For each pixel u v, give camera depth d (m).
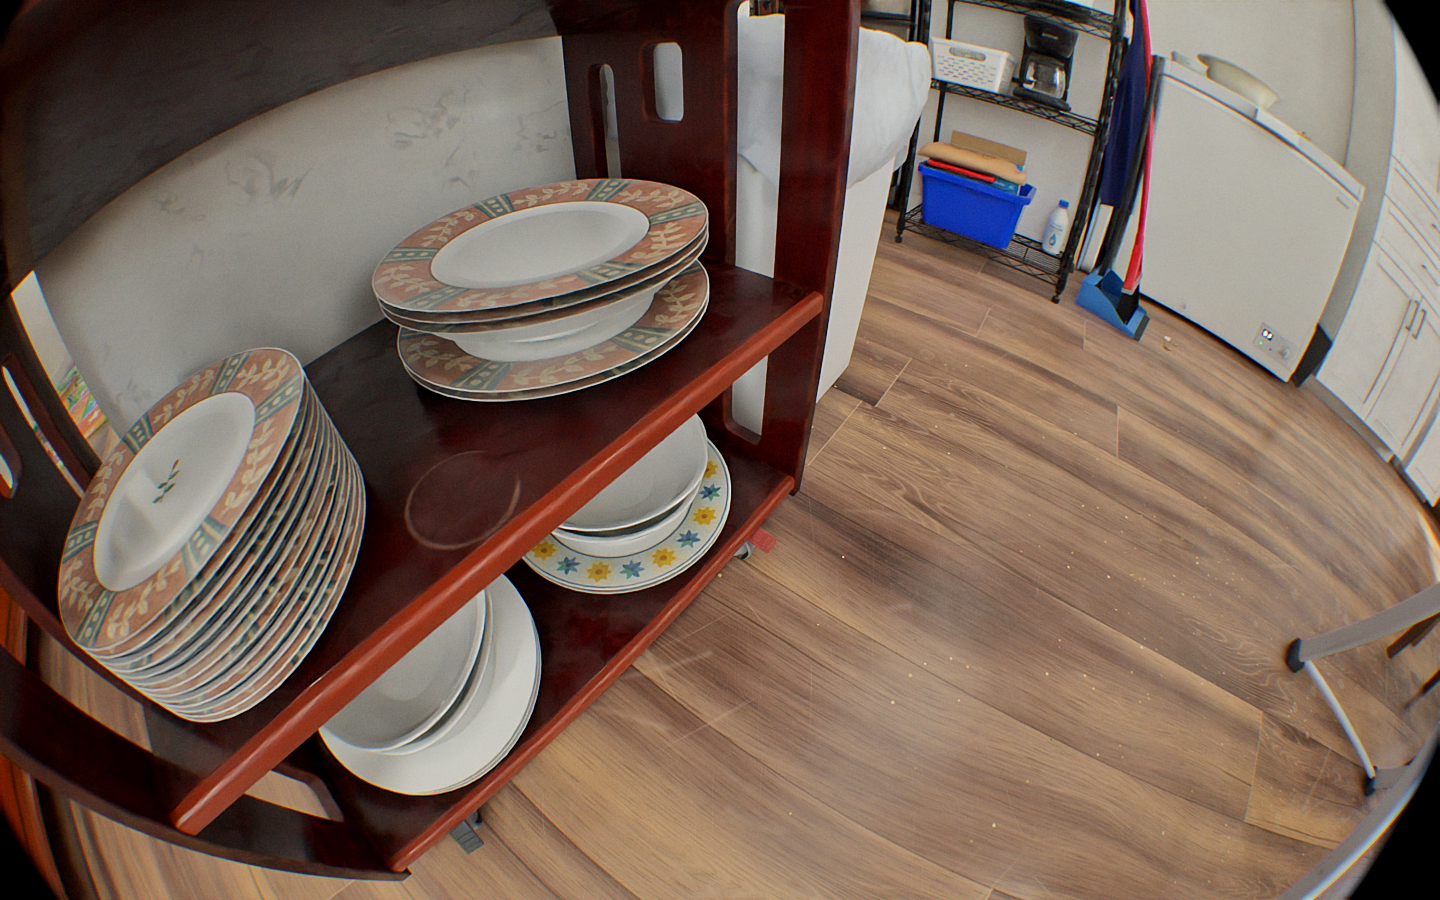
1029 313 1.080
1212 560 0.513
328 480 0.196
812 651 0.510
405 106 0.351
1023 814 0.334
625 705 0.468
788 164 0.364
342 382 0.342
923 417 0.793
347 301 0.400
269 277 0.320
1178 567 0.520
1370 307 0.481
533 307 0.262
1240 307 0.927
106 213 0.153
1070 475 0.681
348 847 0.222
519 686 0.371
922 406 0.814
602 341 0.341
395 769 0.299
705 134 0.394
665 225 0.340
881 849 0.338
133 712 0.301
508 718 0.348
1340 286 0.626
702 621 0.543
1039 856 0.291
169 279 0.233
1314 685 0.265
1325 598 0.364
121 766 0.070
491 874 0.315
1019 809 0.339
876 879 0.314
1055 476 0.682
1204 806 0.246
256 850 0.127
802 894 0.312
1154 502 0.620
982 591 0.548
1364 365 0.572
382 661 0.188
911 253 1.317
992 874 0.292
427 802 0.302
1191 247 0.988
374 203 0.378
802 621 0.539
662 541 0.502
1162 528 0.579
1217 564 0.505
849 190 0.539
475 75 0.388
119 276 0.187
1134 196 1.081
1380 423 0.533
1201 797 0.258
